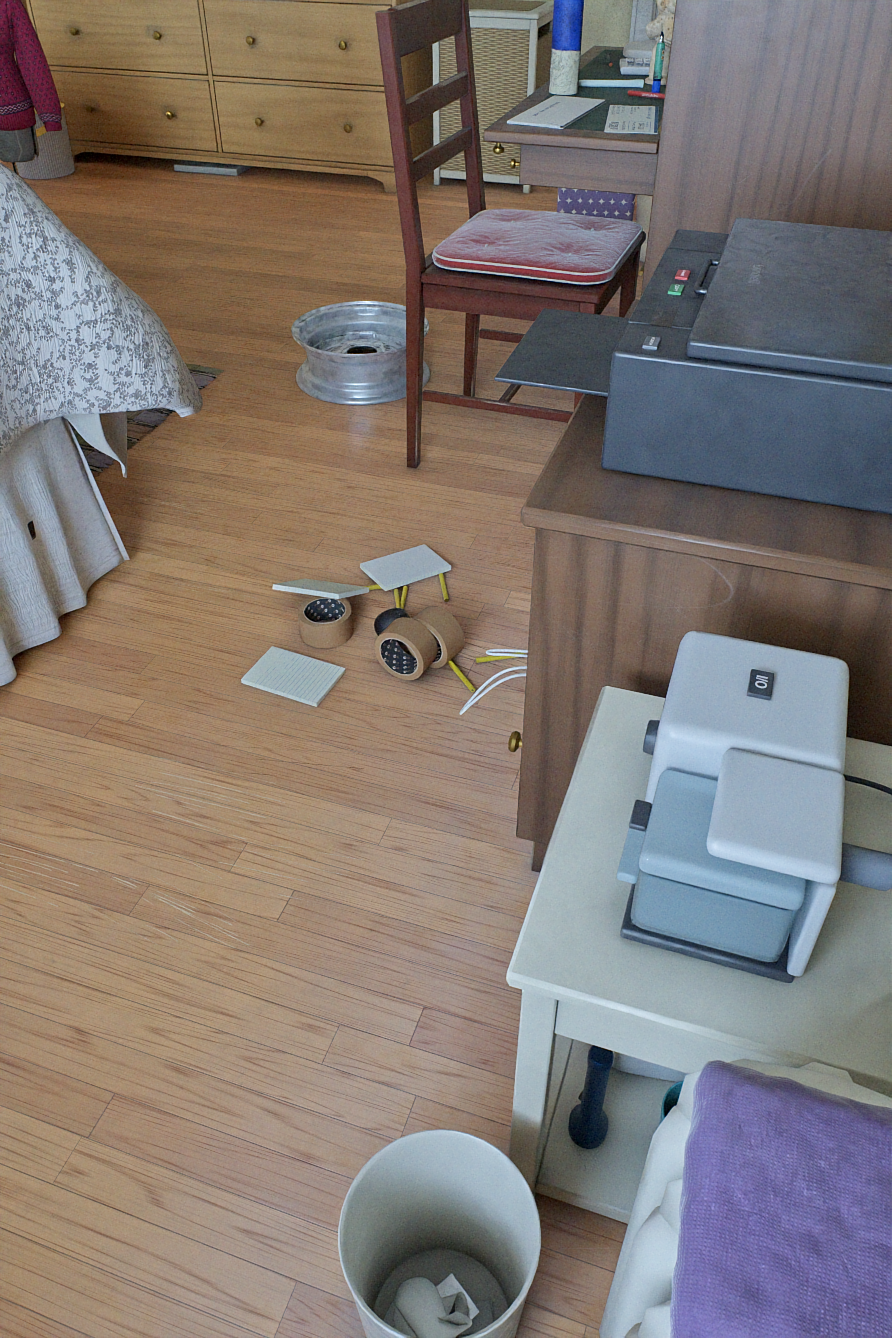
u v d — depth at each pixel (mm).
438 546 2115
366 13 3738
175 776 1612
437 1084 1218
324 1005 1300
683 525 1021
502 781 1600
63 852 1495
